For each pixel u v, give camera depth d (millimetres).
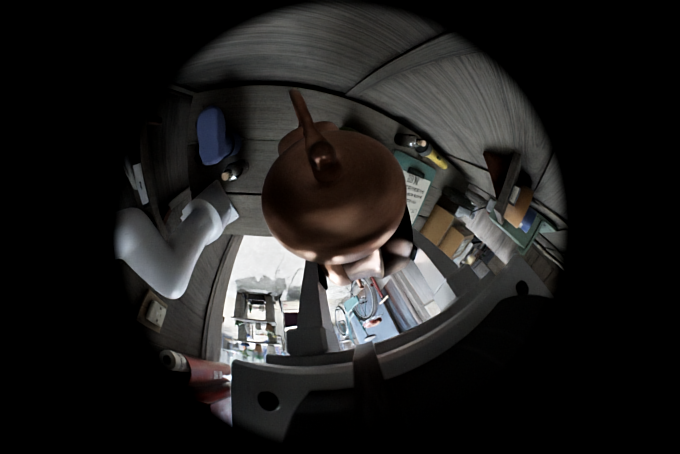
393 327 1416
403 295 1376
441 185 476
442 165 375
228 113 161
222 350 2303
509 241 443
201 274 336
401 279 1555
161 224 108
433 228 531
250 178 278
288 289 1729
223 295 487
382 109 275
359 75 134
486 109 59
